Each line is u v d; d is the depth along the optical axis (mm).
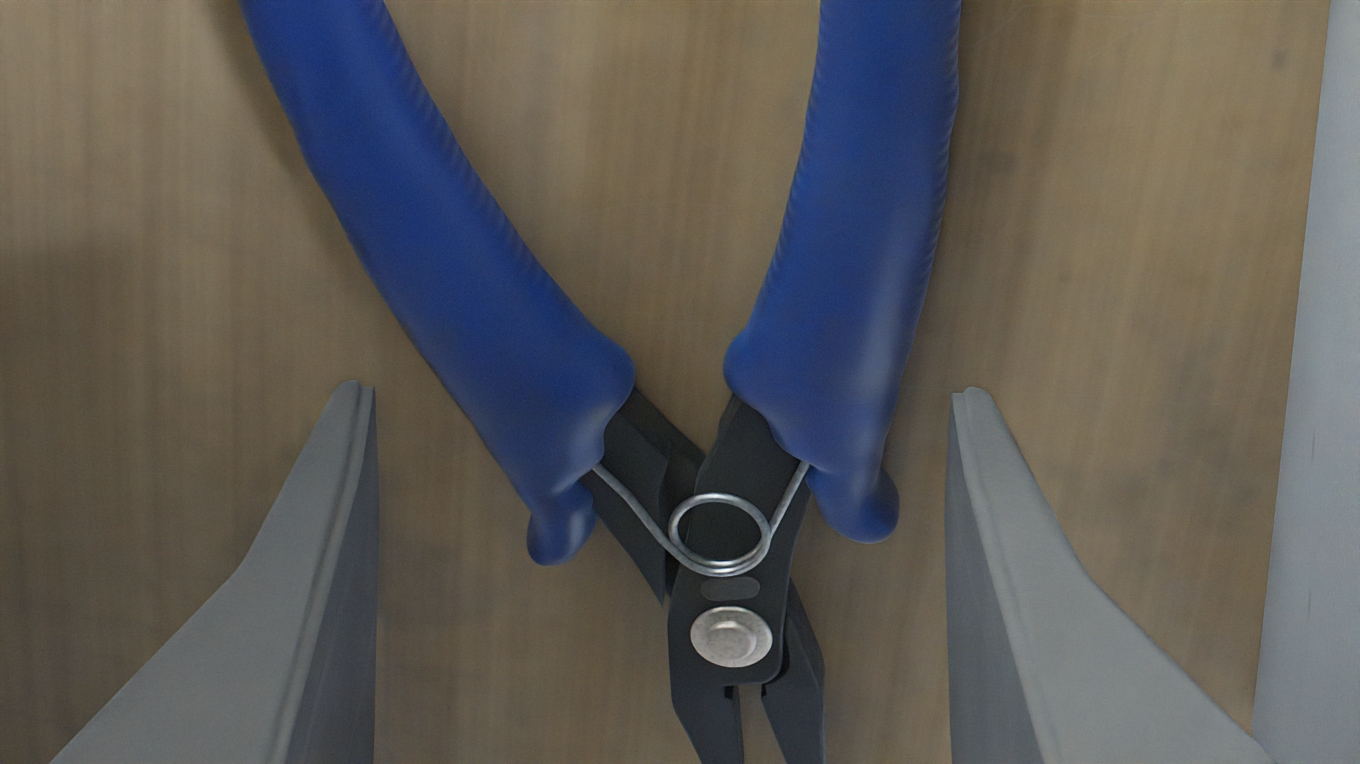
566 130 294
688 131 295
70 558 321
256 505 318
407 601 326
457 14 286
